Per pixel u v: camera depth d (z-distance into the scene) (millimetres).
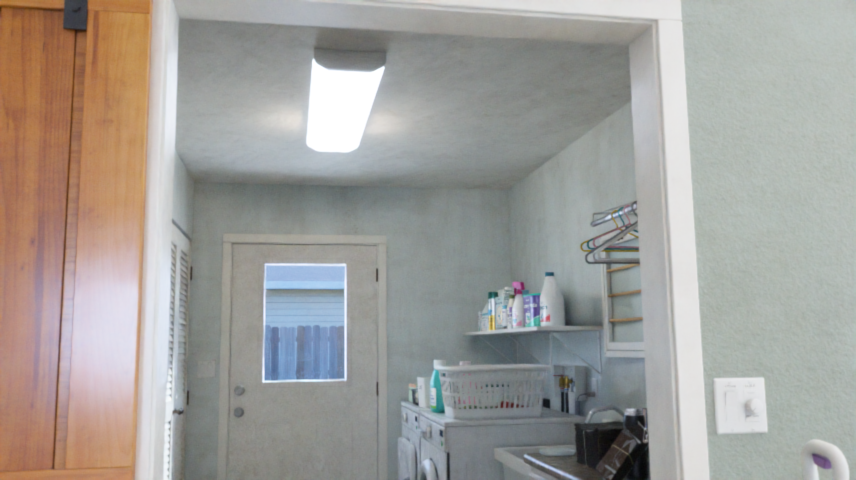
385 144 4203
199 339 4961
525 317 4044
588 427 2695
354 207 5258
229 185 5129
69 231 1367
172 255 4252
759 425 1586
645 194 1700
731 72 1694
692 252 1603
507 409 3679
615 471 2279
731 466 1569
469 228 5382
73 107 1397
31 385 1322
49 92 1394
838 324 1656
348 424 5060
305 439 4997
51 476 1298
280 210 5166
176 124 3780
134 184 1386
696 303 1589
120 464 1319
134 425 1338
